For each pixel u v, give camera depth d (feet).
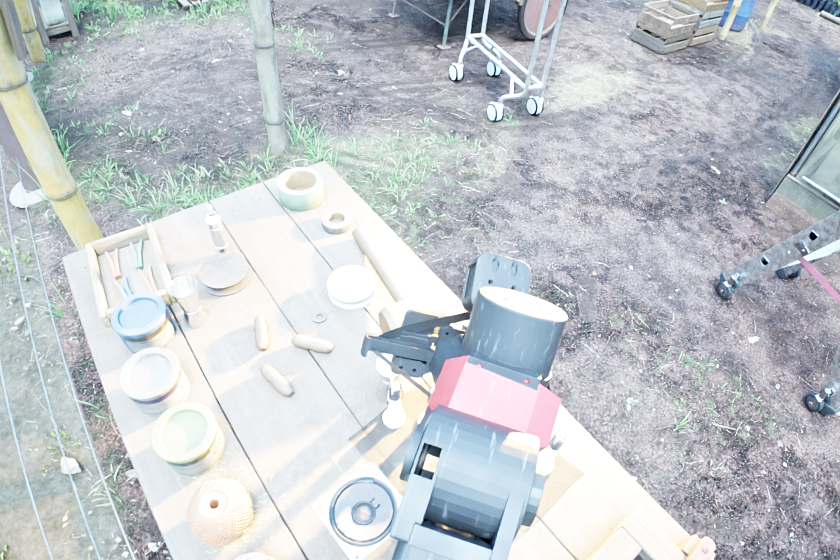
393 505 2.125
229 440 2.329
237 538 1.965
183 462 2.057
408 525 0.757
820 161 10.193
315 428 2.440
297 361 2.685
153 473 2.155
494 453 0.810
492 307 0.987
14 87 3.744
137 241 3.072
